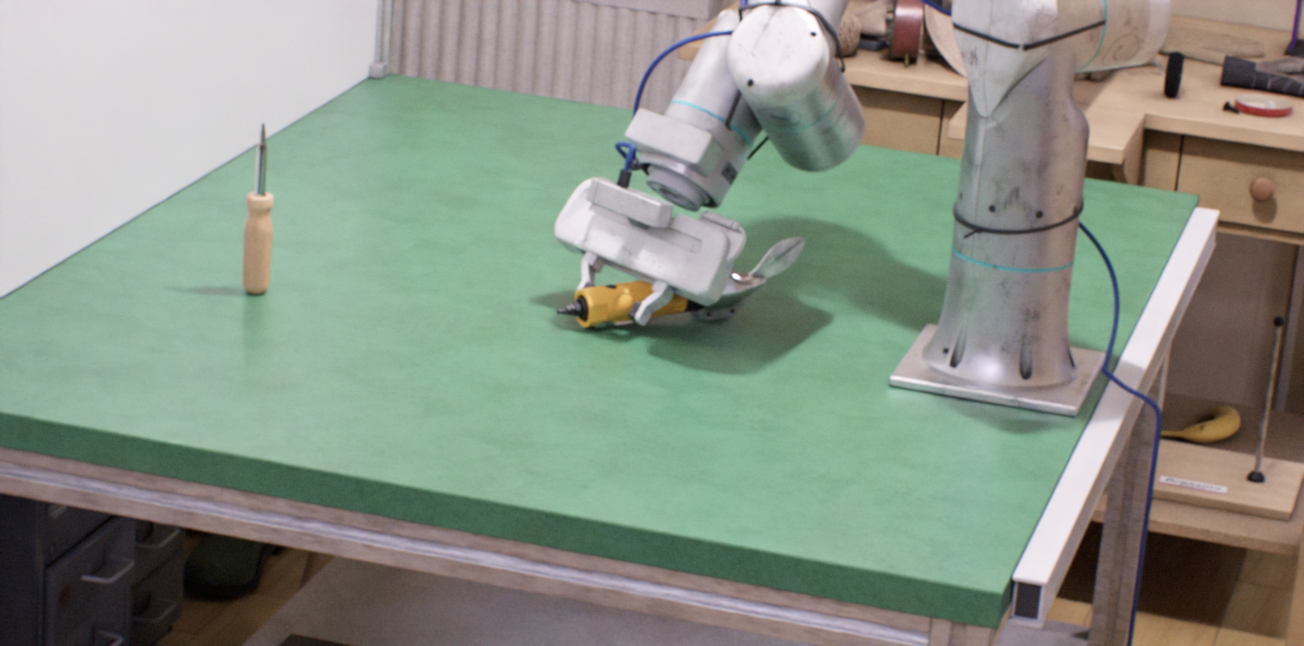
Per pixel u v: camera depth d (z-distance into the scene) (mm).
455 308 3458
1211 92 4769
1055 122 3255
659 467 3063
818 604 2902
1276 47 5084
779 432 3179
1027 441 3213
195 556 4781
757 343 3430
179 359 3237
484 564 2981
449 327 3397
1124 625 4250
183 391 3152
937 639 2881
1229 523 4854
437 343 3346
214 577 4741
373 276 3538
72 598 3997
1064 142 3267
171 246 3580
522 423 3144
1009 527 2991
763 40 3307
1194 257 3873
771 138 3424
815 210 3919
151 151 3684
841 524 2964
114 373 3184
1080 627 4311
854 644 2904
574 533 2936
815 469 3091
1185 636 4924
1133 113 4613
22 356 3208
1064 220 3299
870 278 3679
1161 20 3298
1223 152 4642
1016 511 3030
